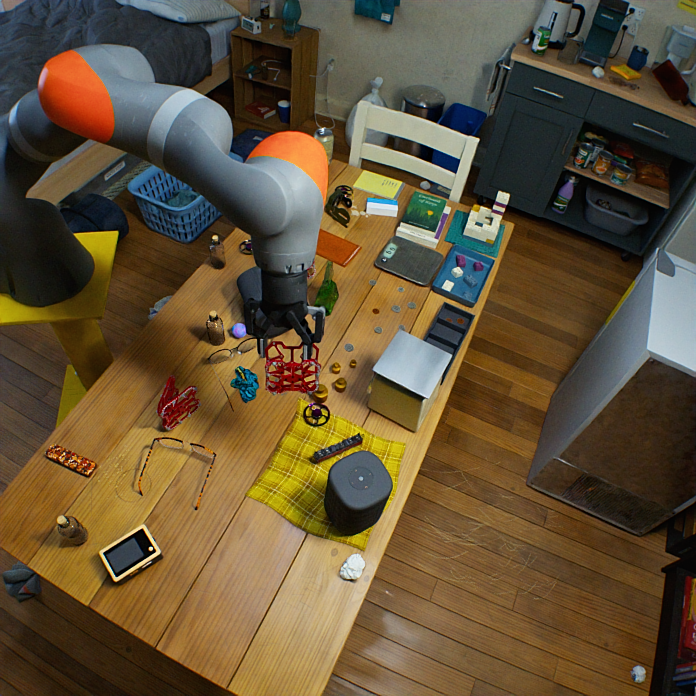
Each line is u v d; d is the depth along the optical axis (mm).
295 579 952
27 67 2185
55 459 1022
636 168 2538
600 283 2650
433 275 1453
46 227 1165
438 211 1585
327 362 1259
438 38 2736
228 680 834
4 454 1773
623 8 1997
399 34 2807
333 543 1001
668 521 1871
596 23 2057
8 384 1946
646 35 2277
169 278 2364
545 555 1763
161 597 904
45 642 1429
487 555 1748
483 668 1524
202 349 1244
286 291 820
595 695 1489
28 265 1195
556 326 2428
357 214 1605
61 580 897
